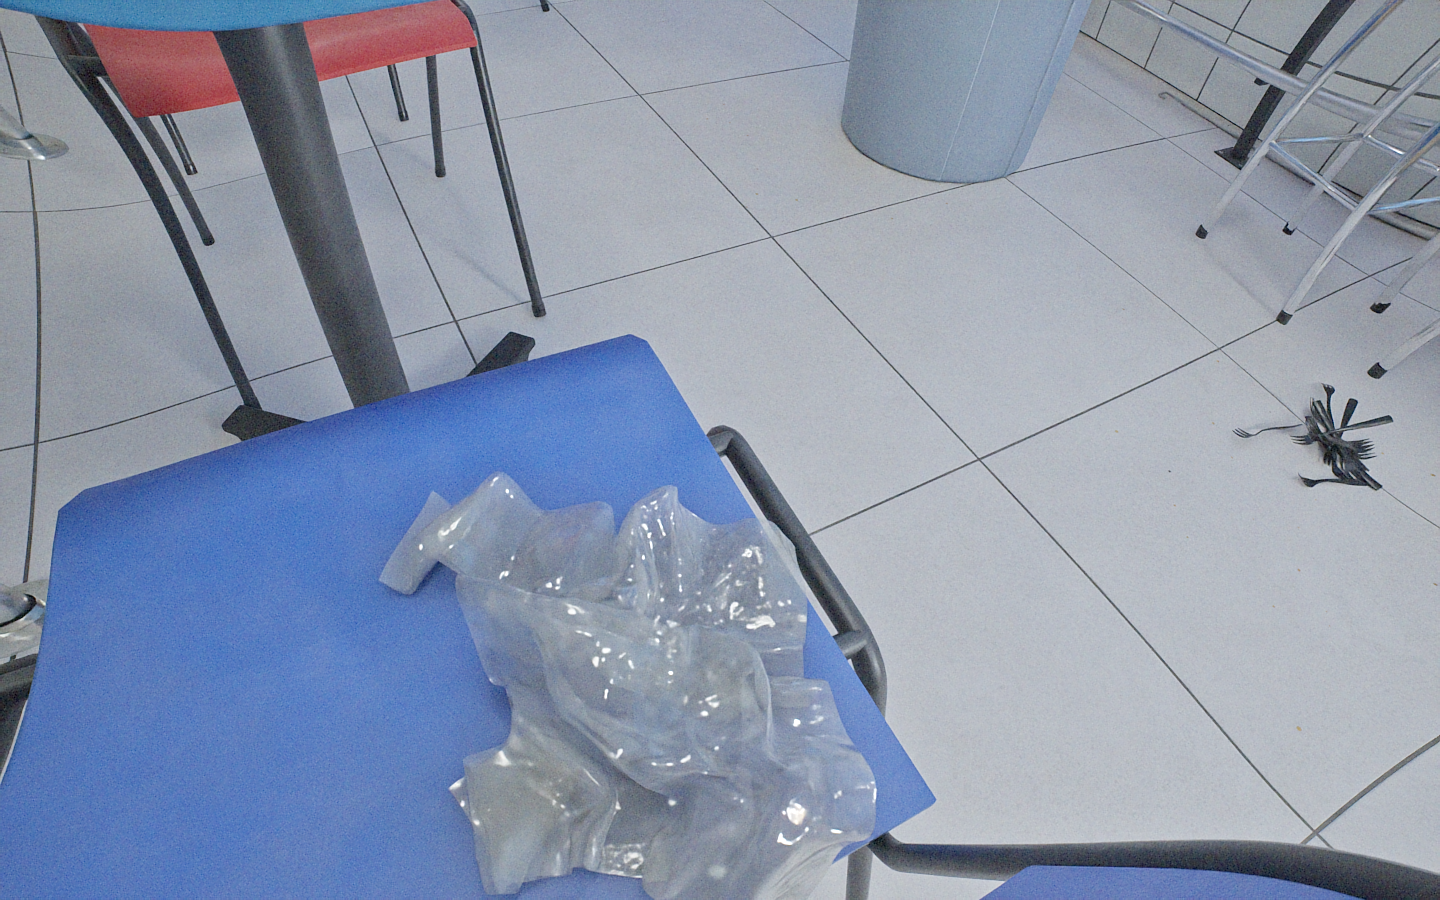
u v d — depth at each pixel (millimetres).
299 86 576
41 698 367
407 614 416
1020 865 259
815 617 436
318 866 329
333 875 328
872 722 399
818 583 477
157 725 362
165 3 261
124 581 408
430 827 347
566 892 334
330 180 647
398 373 837
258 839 334
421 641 407
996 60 1420
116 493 444
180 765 351
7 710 387
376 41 877
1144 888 182
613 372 547
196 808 340
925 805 372
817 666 417
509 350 1141
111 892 320
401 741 372
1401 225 1719
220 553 426
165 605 402
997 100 1488
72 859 328
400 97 1581
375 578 428
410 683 392
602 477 487
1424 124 1468
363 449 483
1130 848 209
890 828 364
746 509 482
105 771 348
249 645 394
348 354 777
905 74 1490
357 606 416
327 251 684
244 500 450
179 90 784
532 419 512
